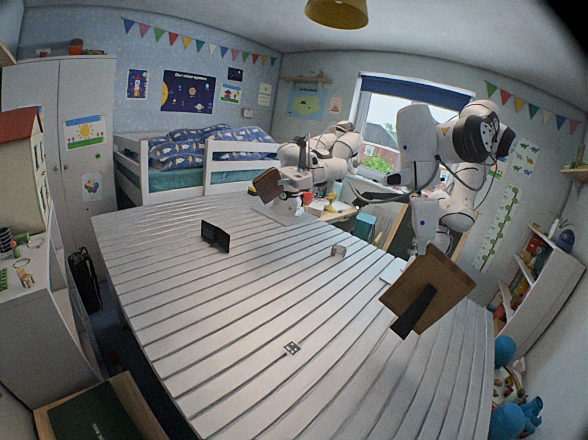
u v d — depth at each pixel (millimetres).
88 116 1116
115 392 628
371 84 1928
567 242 670
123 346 1259
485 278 1613
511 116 1085
